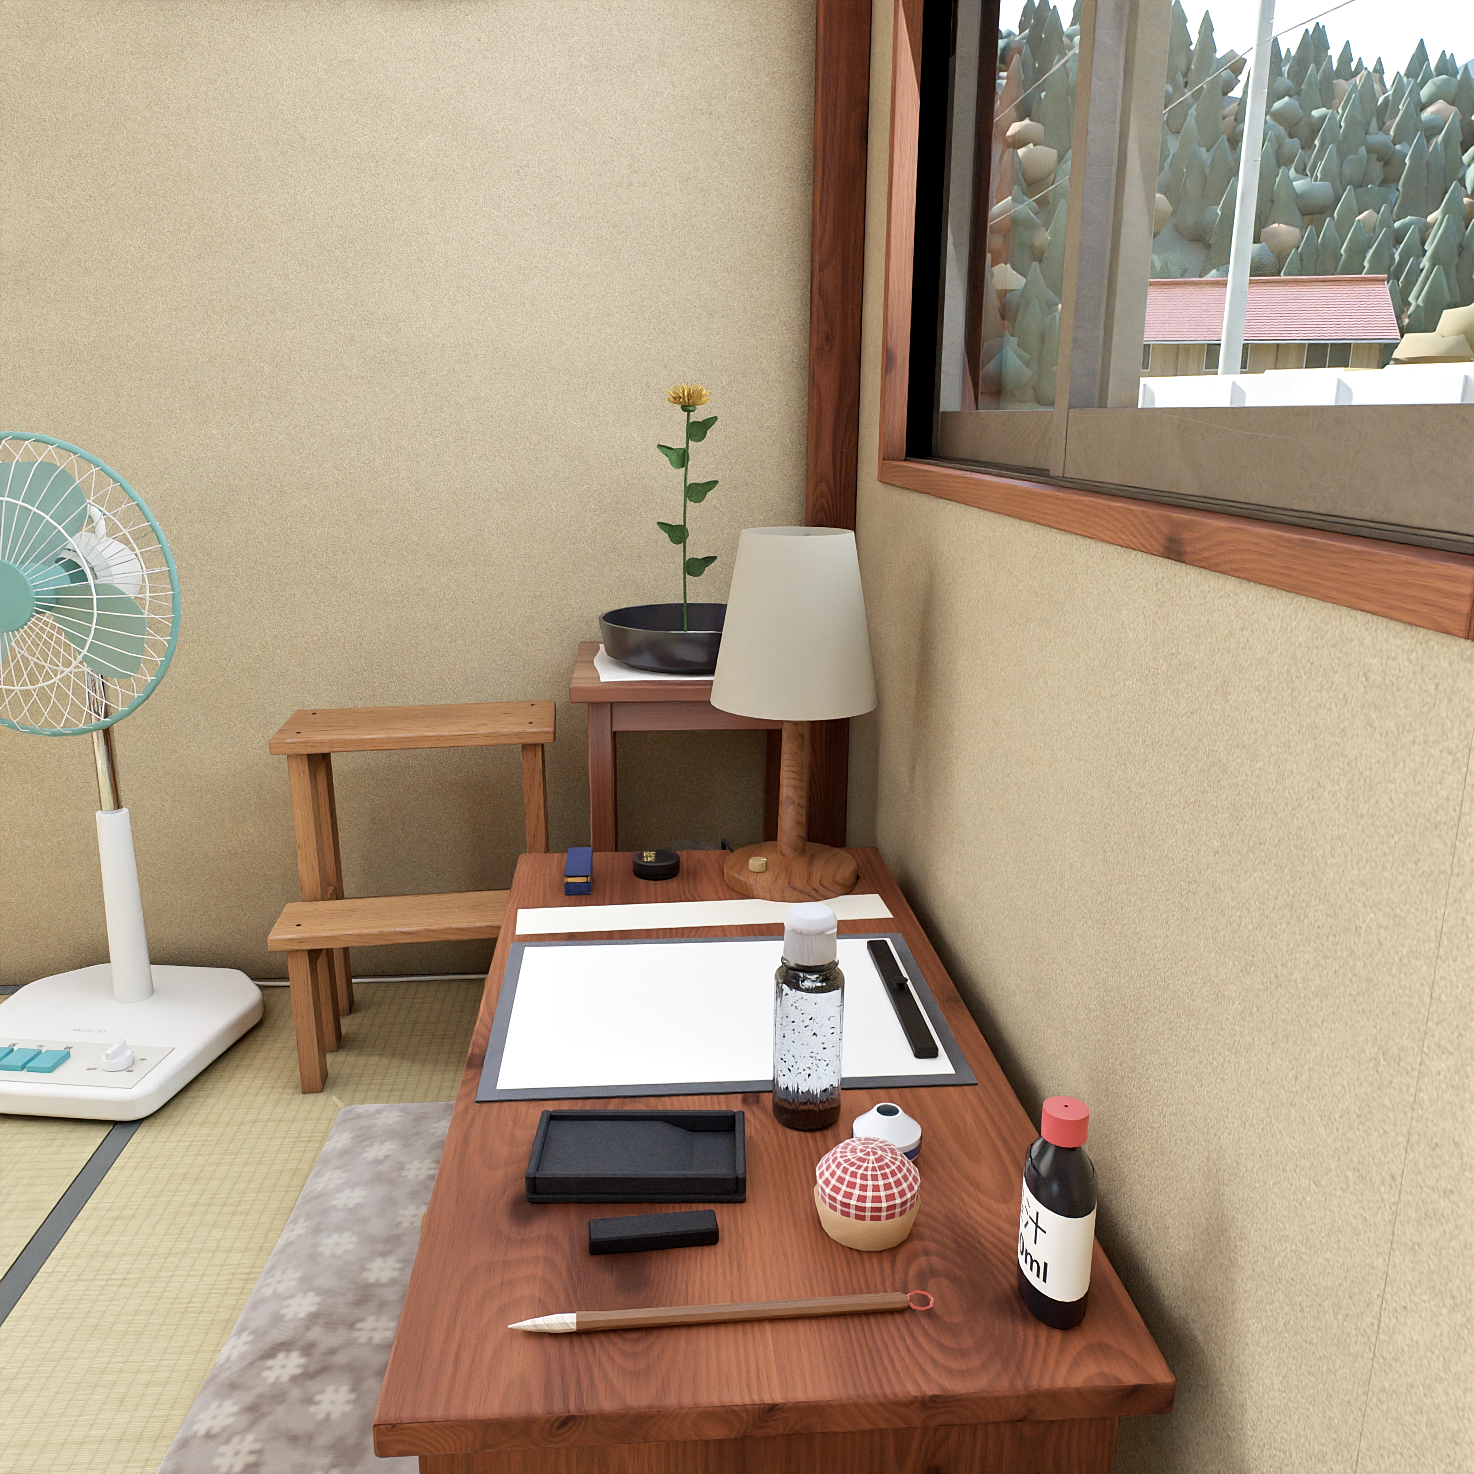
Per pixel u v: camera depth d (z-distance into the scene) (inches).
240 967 70.61
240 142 60.24
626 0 60.03
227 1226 49.27
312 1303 39.27
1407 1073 18.71
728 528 66.65
